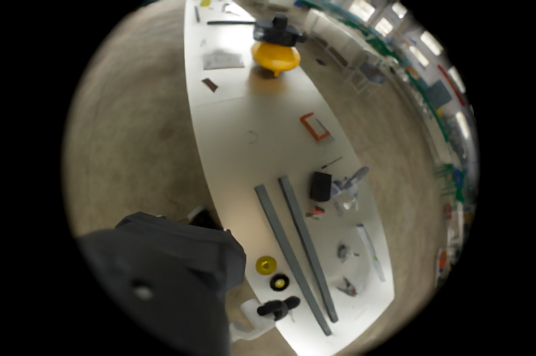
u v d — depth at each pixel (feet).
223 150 2.314
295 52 2.779
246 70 3.045
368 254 2.405
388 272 2.390
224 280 0.200
